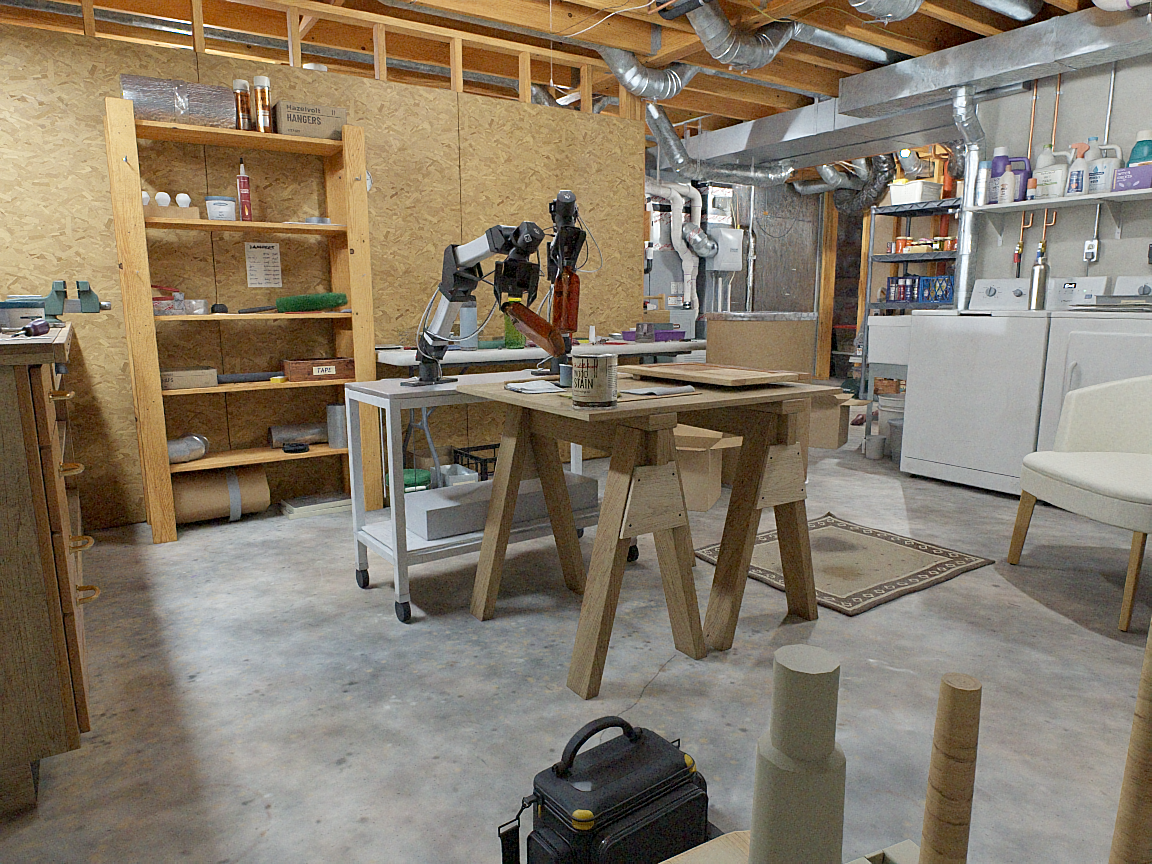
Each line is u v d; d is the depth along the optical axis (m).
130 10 3.505
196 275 3.315
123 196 2.812
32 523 1.377
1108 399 2.711
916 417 4.038
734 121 6.168
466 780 1.538
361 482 2.518
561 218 2.281
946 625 2.258
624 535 1.819
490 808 1.452
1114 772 1.544
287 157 3.445
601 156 4.368
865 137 5.264
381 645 2.147
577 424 2.081
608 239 4.482
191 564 2.817
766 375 2.143
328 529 3.249
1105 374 3.224
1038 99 4.051
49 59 2.915
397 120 3.694
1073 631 2.208
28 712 1.418
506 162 4.046
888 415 4.699
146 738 1.686
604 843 1.150
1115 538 3.067
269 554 2.928
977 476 3.790
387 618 2.331
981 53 3.907
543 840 1.190
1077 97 3.893
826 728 0.182
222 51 4.092
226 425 3.477
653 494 1.852
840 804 0.186
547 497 2.450
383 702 1.840
